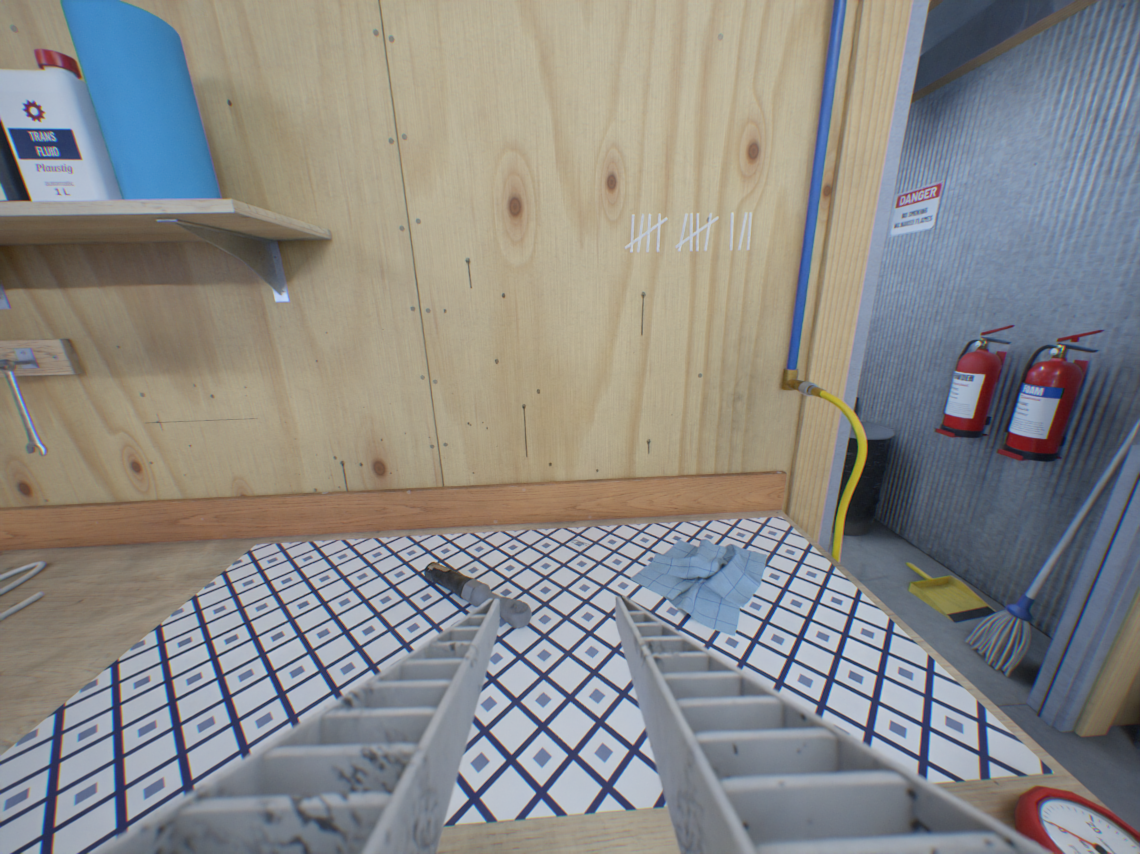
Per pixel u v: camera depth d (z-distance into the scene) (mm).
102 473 910
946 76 2050
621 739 493
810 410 943
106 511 908
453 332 864
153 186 607
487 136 763
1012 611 1558
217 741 503
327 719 79
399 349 868
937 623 1810
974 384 1829
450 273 829
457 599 733
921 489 2288
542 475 973
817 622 661
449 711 83
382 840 51
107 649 645
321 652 628
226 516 928
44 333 819
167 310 819
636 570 799
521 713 527
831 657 597
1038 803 395
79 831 419
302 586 778
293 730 74
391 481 955
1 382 841
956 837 51
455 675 94
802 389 850
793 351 890
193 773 469
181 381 861
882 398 2534
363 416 906
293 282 818
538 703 540
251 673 595
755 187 815
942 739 484
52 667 615
